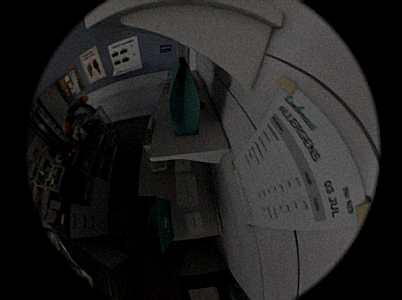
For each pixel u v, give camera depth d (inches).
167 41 43.14
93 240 23.38
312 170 3.19
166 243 14.18
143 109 87.34
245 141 10.09
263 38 3.51
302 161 3.84
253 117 8.19
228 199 16.35
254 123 8.19
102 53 31.05
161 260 33.89
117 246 32.21
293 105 3.96
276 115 5.42
